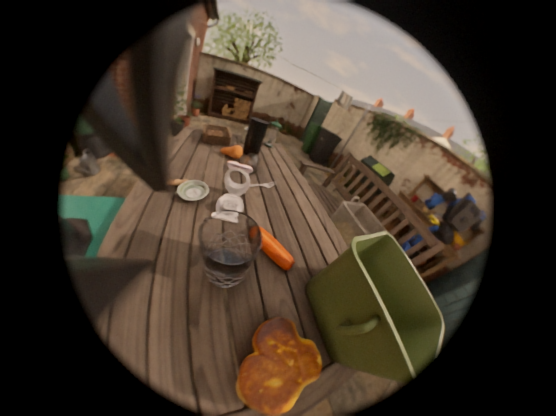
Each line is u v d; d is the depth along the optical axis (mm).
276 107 4322
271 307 246
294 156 3289
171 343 137
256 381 114
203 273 245
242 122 4195
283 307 253
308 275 332
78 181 704
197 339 159
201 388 106
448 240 743
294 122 4936
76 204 218
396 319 210
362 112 2556
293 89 3930
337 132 3335
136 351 103
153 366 100
